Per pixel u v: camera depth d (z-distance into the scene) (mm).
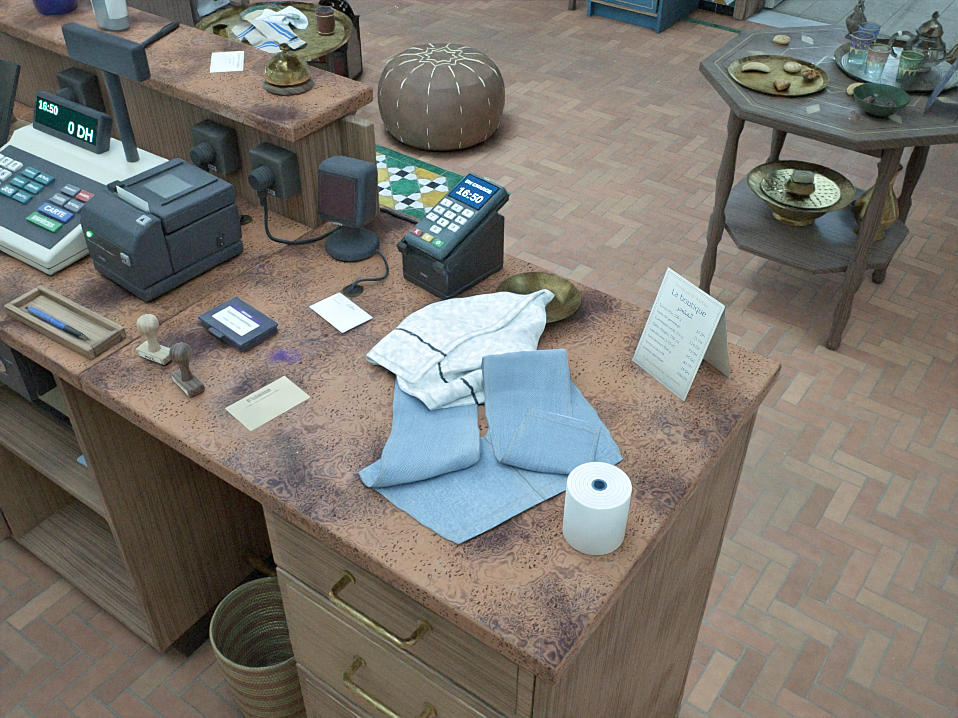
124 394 1276
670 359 1284
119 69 1454
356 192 1445
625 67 4429
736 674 1989
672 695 1768
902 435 2547
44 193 1562
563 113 4045
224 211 1465
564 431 1214
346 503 1130
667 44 4649
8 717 1902
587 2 5092
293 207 1609
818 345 2843
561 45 4628
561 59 4495
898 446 2514
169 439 1232
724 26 4838
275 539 1243
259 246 1557
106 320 1371
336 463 1180
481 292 1463
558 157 3740
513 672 1045
